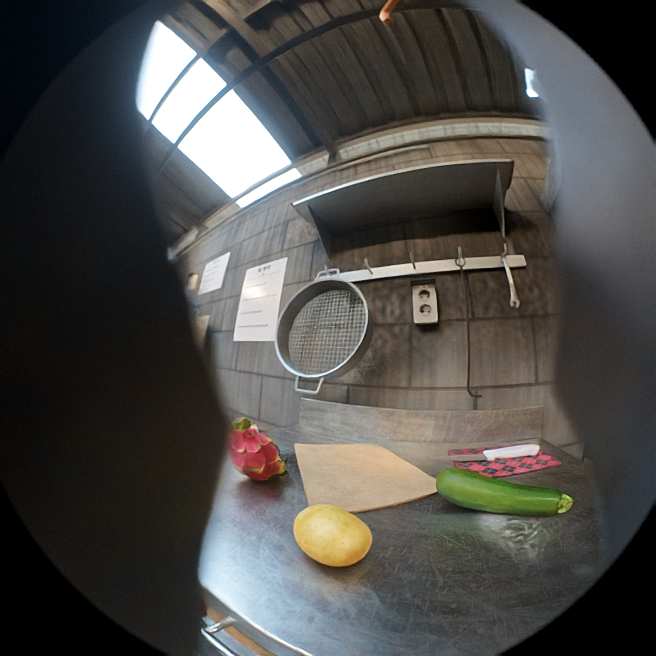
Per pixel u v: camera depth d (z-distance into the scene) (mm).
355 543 104
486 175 435
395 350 626
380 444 487
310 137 1158
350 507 200
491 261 521
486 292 527
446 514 165
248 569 81
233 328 1031
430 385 549
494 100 540
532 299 445
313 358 756
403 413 536
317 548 102
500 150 557
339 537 107
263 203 1253
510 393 427
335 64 611
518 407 403
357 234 805
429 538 127
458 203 588
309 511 139
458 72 470
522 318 454
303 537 113
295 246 959
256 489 226
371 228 781
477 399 473
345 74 670
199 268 1490
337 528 116
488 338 498
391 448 452
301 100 786
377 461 360
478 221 577
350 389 661
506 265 465
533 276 452
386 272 687
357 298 733
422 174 510
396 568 92
